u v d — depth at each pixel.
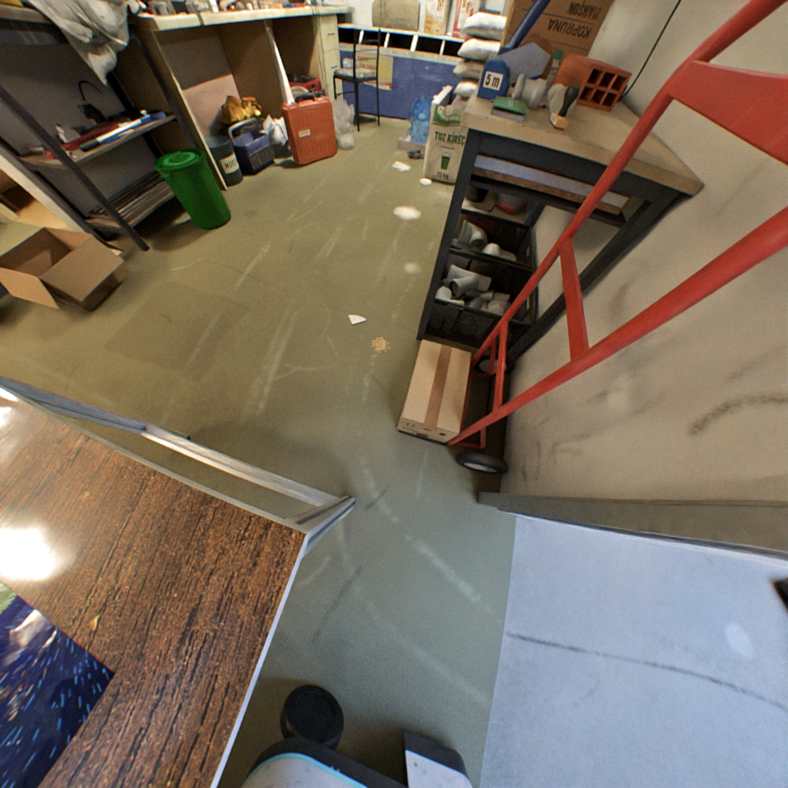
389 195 1.833
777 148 0.140
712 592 0.742
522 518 0.855
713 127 0.384
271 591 0.201
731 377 0.295
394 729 0.570
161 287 1.268
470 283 1.134
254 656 0.177
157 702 0.156
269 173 1.924
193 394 0.996
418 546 0.799
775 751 0.574
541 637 0.687
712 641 0.673
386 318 1.248
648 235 0.511
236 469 0.686
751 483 0.243
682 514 0.255
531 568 0.781
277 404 1.002
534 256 1.238
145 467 0.239
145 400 0.968
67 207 1.209
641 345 0.470
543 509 0.517
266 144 1.865
